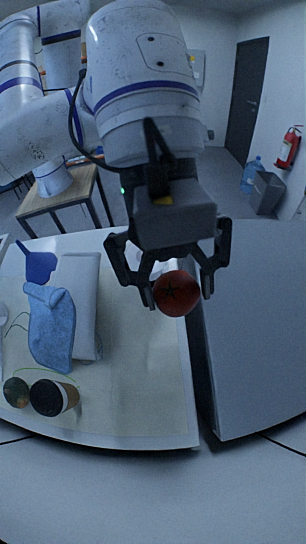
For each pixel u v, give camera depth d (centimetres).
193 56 139.1
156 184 9.0
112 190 205.4
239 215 179.1
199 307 41.8
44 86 142.9
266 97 130.4
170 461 26.5
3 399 23.8
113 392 28.8
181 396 28.7
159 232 9.2
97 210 185.1
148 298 21.6
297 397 26.2
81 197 70.6
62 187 72.1
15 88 10.0
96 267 37.1
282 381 28.7
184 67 8.6
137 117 9.9
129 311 38.1
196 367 50.7
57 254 46.8
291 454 17.2
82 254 37.3
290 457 16.3
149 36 6.0
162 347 34.0
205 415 37.7
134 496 12.8
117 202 191.4
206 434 42.1
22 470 10.8
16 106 11.0
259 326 35.8
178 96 9.6
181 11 69.6
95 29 5.1
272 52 77.9
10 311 36.7
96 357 32.1
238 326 36.1
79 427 24.0
